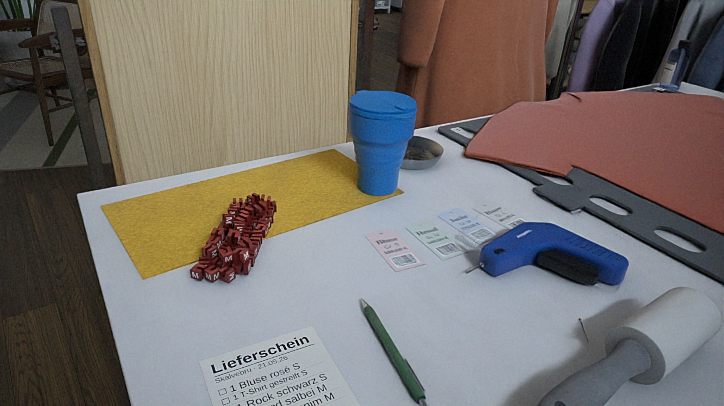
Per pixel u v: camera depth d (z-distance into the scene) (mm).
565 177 780
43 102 2817
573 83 1652
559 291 545
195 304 501
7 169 2651
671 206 701
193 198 678
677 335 427
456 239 624
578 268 546
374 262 575
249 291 521
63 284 1888
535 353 464
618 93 1167
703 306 457
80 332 1683
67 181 2578
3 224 2215
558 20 2057
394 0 7621
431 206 693
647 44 1570
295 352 451
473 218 669
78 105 937
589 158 832
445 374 438
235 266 535
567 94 1157
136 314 485
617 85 1553
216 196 685
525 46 1330
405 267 568
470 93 1287
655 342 414
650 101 1119
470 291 538
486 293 536
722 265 587
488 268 559
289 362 441
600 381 393
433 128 951
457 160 829
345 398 411
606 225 670
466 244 592
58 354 1598
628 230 649
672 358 417
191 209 653
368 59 1218
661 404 421
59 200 2412
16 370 1537
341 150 843
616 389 398
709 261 593
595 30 1562
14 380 1505
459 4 1210
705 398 429
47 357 1585
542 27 1375
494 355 460
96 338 1663
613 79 1539
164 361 437
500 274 561
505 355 460
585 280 545
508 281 556
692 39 1381
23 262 1991
